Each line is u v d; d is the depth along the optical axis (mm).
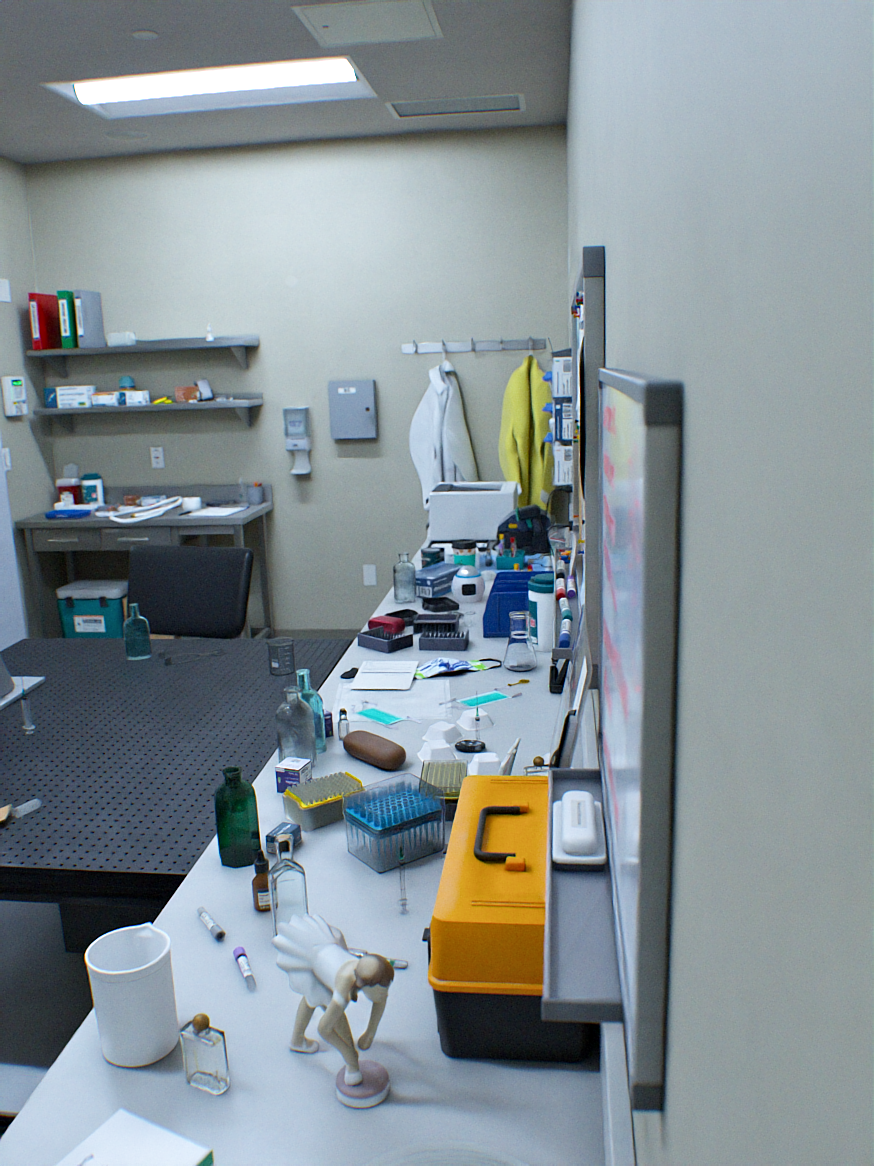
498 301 5096
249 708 2489
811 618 248
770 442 295
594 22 1465
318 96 4249
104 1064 1080
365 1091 1008
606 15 1135
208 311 5287
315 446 5381
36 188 5249
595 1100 1005
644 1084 591
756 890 318
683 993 506
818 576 241
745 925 336
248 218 5153
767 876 301
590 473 1349
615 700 872
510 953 1031
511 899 1063
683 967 507
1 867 1718
